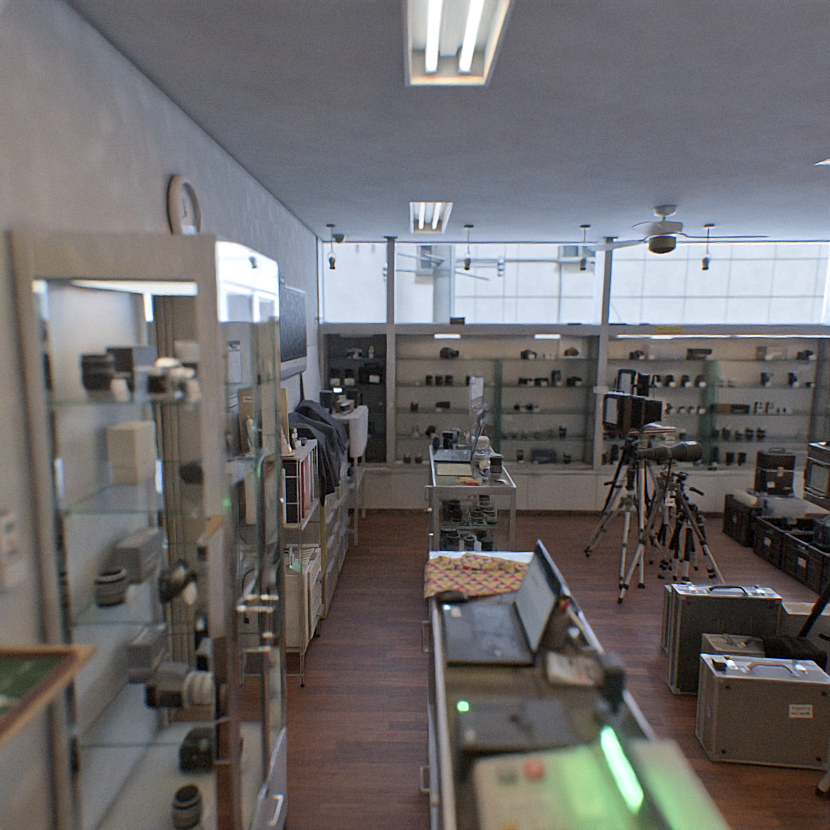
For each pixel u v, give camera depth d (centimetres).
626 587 404.7
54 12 155.3
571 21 166.6
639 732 134.0
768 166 314.8
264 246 363.1
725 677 253.9
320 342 565.6
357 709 291.2
